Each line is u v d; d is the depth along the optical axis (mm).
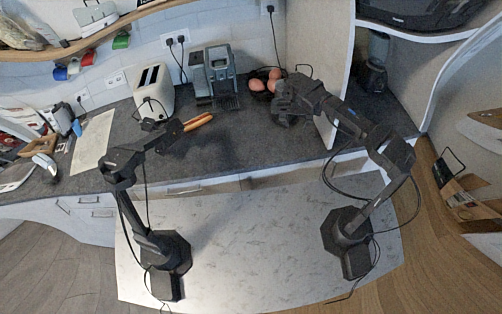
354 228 627
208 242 782
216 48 996
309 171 997
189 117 1077
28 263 1382
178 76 1223
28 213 941
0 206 815
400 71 989
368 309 1081
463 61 1339
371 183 884
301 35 914
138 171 895
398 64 984
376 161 441
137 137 1020
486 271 1169
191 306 618
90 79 1056
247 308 617
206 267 722
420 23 506
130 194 918
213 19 1011
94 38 698
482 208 1227
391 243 697
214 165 894
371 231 742
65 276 1292
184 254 745
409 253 1299
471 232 1318
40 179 882
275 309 607
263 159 898
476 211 1256
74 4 716
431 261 1206
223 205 875
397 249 670
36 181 873
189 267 713
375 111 1040
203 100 1102
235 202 880
